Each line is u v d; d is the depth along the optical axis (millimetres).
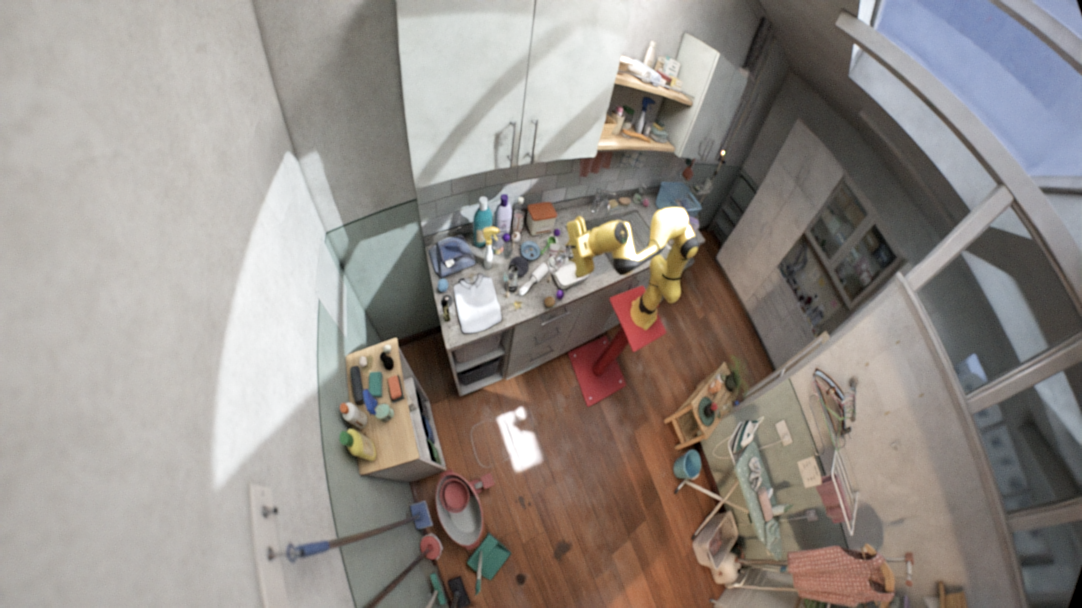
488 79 724
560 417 1963
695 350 2388
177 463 114
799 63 1026
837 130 1058
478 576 869
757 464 990
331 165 894
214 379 249
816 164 1291
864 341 439
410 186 1195
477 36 605
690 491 1636
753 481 953
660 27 976
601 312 1856
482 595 1215
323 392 766
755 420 1106
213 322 273
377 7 570
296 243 748
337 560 446
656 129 1388
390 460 908
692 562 1290
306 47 518
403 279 1611
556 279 1442
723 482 1498
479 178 1342
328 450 668
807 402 797
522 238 1600
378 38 655
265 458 344
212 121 250
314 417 647
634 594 1214
